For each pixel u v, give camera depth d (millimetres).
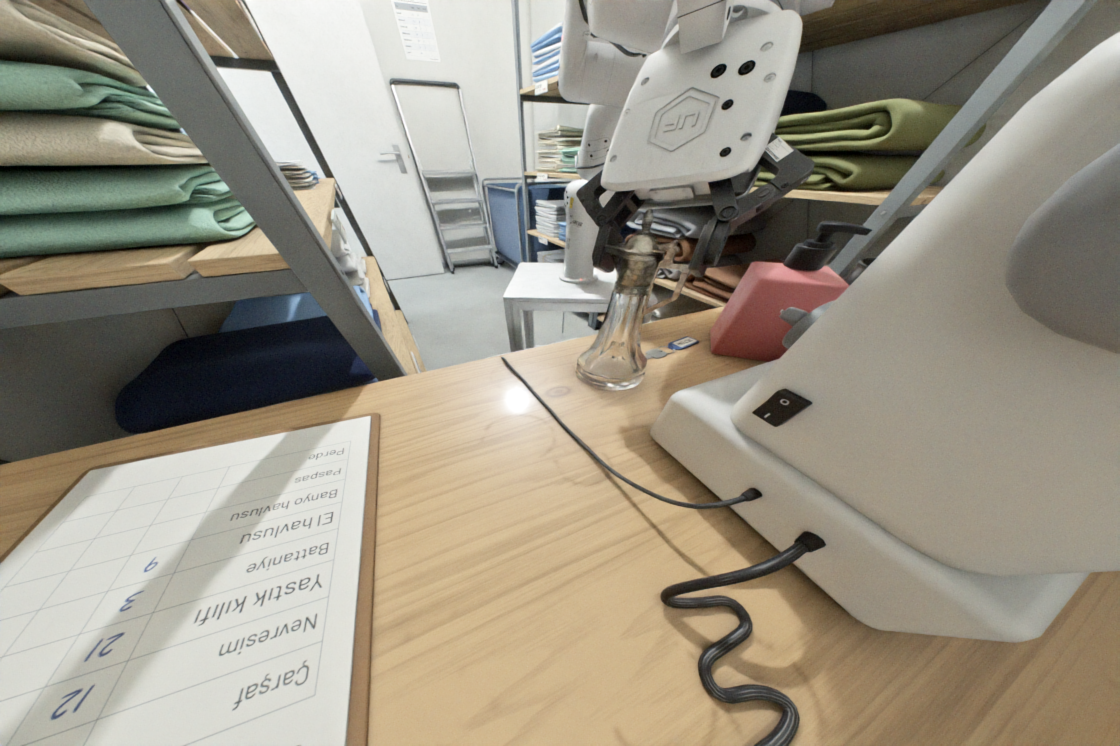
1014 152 71
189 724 131
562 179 2264
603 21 232
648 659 151
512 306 858
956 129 507
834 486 140
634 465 245
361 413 297
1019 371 82
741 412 171
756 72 163
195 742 127
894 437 112
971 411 92
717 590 174
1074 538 86
